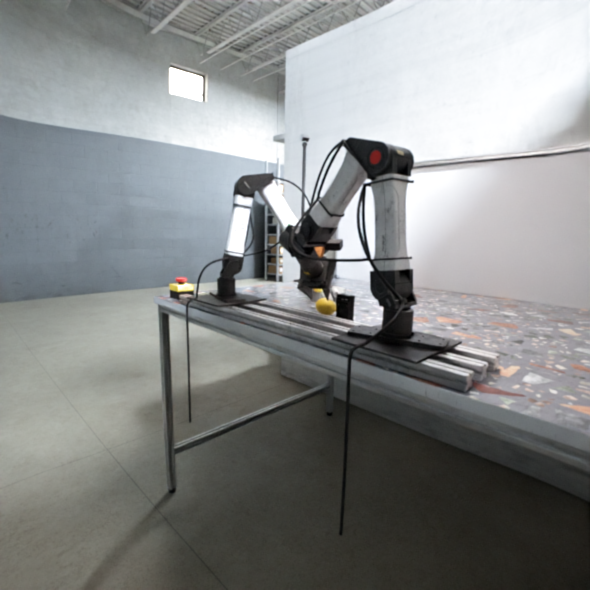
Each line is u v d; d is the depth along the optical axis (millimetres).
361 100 2179
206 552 1305
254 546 1340
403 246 760
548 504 1564
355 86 2195
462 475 1760
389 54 2012
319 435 2107
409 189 1814
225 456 1896
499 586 1206
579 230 1333
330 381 2286
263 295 1528
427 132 1922
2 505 1515
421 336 781
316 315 1032
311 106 2453
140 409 2376
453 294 1635
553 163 1366
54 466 1757
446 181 1679
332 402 2326
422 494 1630
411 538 1381
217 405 2447
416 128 1962
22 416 2223
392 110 2046
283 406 2028
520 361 769
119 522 1428
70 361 3208
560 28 1504
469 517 1484
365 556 1300
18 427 2096
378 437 2098
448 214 1690
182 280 1416
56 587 1185
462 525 1442
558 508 1547
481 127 1729
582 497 1615
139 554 1284
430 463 1860
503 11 1620
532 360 776
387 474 1773
